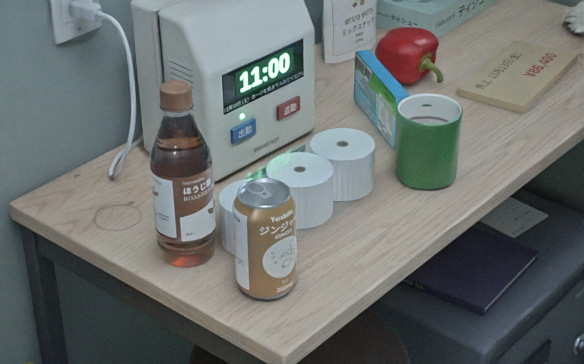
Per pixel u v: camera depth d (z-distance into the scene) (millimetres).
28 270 1426
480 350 1661
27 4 1313
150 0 1359
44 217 1352
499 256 1826
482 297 1737
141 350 1700
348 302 1209
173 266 1266
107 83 1454
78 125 1440
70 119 1426
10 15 1300
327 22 1660
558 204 1984
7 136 1358
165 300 1239
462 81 1642
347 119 1549
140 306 1294
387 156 1465
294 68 1429
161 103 1178
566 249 1869
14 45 1319
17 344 1493
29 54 1340
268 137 1443
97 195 1392
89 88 1433
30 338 1508
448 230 1326
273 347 1148
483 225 1930
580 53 1715
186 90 1169
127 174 1433
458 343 1682
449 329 1698
